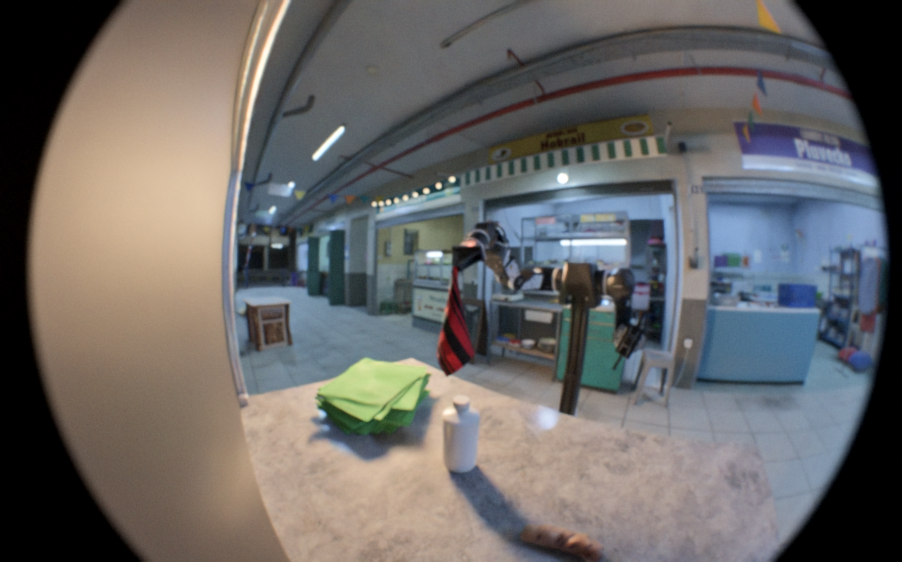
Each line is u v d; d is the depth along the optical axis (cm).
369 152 332.9
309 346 316.4
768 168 107.1
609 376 196.9
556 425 55.5
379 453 44.7
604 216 253.0
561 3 96.6
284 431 45.0
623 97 184.4
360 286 670.8
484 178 273.2
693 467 27.0
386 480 36.8
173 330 9.5
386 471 39.4
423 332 436.3
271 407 53.3
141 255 5.4
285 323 306.3
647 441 41.1
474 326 302.8
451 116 263.8
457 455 39.1
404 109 246.3
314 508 26.0
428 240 696.2
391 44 145.9
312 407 58.5
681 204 183.3
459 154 374.4
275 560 9.0
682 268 187.9
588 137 243.4
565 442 48.0
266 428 43.8
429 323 442.2
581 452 43.4
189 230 14.5
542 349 265.0
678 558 9.4
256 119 212.1
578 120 246.4
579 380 86.6
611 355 197.4
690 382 170.6
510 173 250.8
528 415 61.7
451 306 56.8
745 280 356.3
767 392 103.9
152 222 6.4
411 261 624.4
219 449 12.9
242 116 28.9
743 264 333.4
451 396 73.6
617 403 179.8
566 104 219.3
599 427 51.6
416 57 164.1
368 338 382.5
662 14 73.3
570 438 49.2
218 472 9.7
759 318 131.7
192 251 16.2
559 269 92.4
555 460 42.2
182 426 6.9
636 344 52.5
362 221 668.2
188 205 13.3
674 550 11.4
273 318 288.2
